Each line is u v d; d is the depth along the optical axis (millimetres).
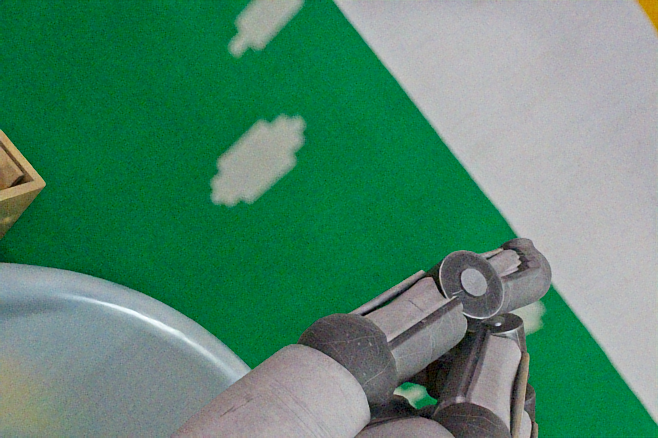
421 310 91
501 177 384
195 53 428
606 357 404
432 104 383
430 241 418
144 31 435
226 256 485
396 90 387
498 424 77
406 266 432
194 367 264
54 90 484
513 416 86
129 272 529
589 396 419
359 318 86
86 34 454
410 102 387
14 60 487
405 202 414
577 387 420
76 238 536
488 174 387
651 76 335
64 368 256
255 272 481
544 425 440
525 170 377
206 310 514
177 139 460
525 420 110
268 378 74
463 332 93
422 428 74
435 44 368
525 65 355
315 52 397
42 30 466
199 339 262
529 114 364
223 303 504
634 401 409
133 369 264
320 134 417
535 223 388
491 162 383
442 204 405
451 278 95
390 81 387
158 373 267
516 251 106
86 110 480
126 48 446
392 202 417
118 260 528
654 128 344
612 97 345
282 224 455
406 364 85
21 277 209
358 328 83
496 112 371
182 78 439
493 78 364
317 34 392
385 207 420
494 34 355
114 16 440
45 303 217
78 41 458
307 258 459
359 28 381
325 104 408
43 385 261
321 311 472
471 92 372
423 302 92
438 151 392
